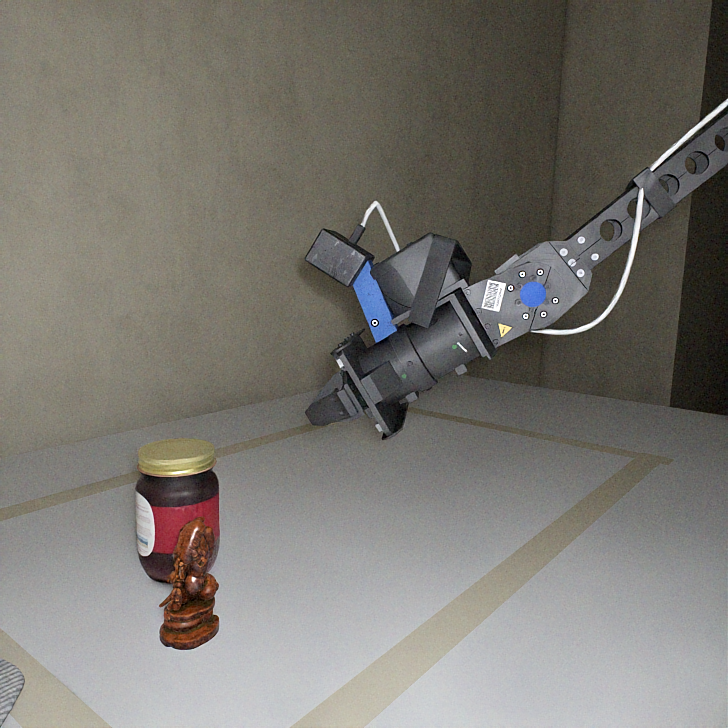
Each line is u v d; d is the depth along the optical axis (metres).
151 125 1.227
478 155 2.139
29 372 1.110
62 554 0.682
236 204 1.403
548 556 0.703
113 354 1.226
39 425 1.135
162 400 1.321
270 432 1.164
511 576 0.657
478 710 0.462
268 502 0.837
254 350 1.495
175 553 0.523
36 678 0.484
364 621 0.570
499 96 2.195
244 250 1.436
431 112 1.908
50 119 1.085
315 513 0.805
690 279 2.424
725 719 0.459
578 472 0.984
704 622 0.582
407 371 0.560
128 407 1.264
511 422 1.275
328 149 1.599
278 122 1.465
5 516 0.774
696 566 0.689
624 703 0.473
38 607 0.580
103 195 1.172
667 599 0.620
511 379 2.531
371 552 0.703
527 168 2.415
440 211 2.009
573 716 0.458
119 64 1.165
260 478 0.925
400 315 0.554
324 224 1.621
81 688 0.475
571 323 2.625
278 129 1.468
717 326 2.889
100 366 1.209
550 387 2.715
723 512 0.840
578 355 2.622
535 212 2.511
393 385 0.551
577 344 2.619
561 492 0.898
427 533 0.755
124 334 1.238
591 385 2.601
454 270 0.543
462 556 0.699
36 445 1.135
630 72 2.374
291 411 1.322
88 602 0.591
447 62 1.939
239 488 0.884
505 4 2.151
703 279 2.580
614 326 2.516
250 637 0.543
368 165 1.721
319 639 0.542
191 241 1.327
